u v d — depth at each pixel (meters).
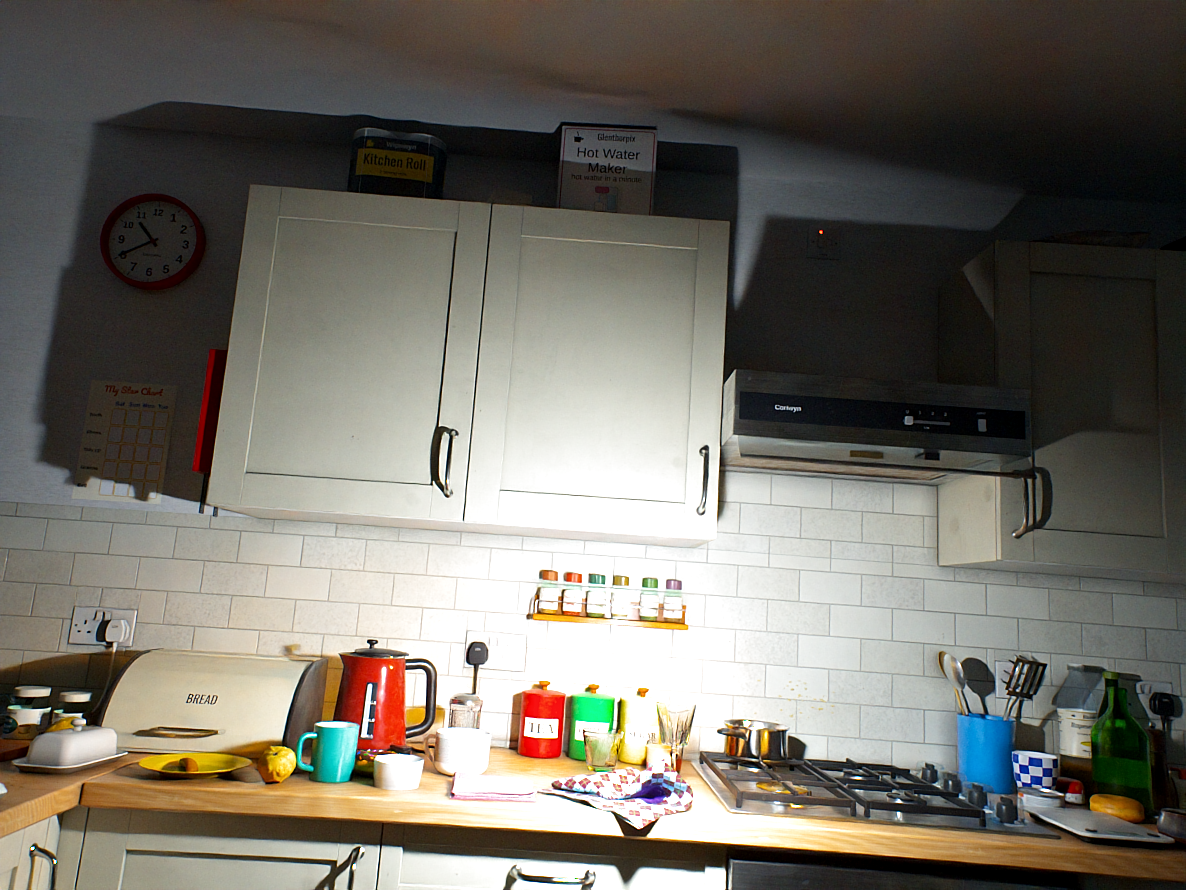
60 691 2.184
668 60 1.969
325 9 1.883
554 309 2.044
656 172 2.453
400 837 1.605
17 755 1.742
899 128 2.178
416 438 1.986
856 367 2.373
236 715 1.877
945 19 1.785
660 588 2.258
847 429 1.861
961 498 2.176
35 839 1.523
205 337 2.345
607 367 2.024
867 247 2.430
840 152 2.304
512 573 2.255
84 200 2.399
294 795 1.575
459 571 2.253
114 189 2.406
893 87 2.016
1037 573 2.288
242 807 1.570
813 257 2.414
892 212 2.449
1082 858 1.590
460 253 2.053
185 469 2.286
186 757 1.707
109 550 2.242
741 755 1.984
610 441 1.996
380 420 1.991
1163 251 2.093
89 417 2.301
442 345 2.024
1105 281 2.086
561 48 1.953
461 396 1.997
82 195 2.401
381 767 1.655
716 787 1.848
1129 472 2.012
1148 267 2.086
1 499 2.263
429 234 2.067
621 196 2.197
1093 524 1.990
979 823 1.683
